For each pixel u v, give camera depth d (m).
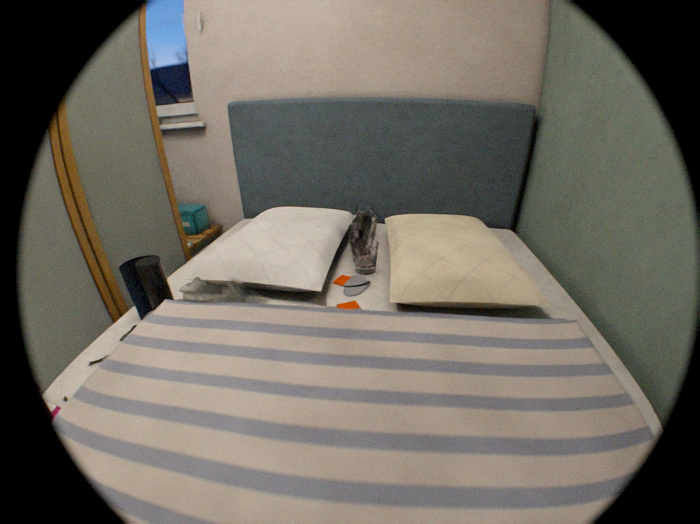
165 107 1.503
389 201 1.415
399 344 0.582
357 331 0.615
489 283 0.779
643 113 0.610
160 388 0.476
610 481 0.328
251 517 0.316
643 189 0.641
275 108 1.265
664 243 0.574
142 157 1.014
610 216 0.772
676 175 0.522
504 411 0.446
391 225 1.188
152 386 0.479
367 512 0.326
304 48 1.203
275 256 0.887
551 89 1.086
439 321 0.642
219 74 1.281
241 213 1.614
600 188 0.816
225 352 0.559
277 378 0.506
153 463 0.362
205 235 1.519
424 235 1.003
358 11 1.115
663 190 0.572
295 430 0.422
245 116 1.293
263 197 1.473
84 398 0.442
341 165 1.358
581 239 0.912
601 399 0.451
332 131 1.290
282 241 0.954
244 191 1.467
